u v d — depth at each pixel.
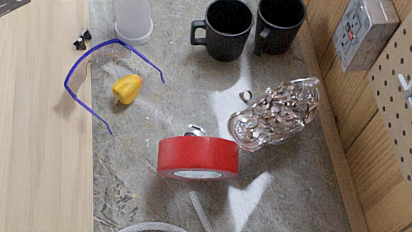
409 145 0.613
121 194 0.808
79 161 0.832
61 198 0.800
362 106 0.791
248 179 0.834
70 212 0.789
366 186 0.802
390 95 0.648
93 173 0.823
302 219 0.806
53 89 0.897
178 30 0.980
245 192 0.823
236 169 0.744
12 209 0.787
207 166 0.706
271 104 0.792
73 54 0.937
